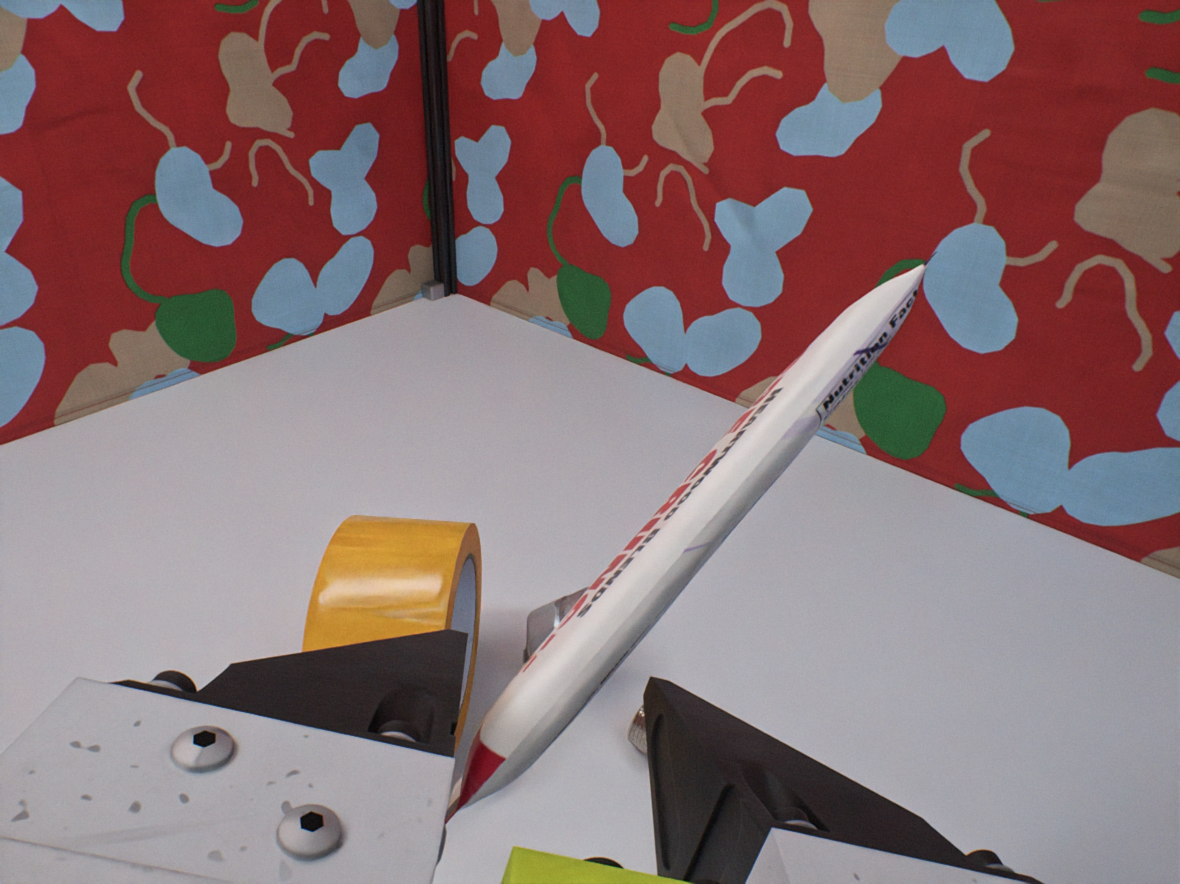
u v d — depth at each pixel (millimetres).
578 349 779
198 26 593
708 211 635
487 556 507
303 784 76
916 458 602
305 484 568
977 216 505
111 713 78
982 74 472
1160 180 436
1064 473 534
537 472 591
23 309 575
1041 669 441
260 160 672
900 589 494
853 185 550
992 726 406
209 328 695
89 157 570
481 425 647
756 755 119
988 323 527
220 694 90
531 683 134
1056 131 459
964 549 530
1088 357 496
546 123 710
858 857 88
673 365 726
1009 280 508
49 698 401
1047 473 541
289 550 506
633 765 380
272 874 66
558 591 482
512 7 683
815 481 594
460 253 865
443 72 762
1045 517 554
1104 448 511
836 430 639
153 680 90
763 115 573
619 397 697
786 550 523
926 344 561
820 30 523
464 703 390
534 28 677
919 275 159
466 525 366
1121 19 420
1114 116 438
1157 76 420
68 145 557
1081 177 460
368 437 626
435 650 132
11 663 420
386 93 743
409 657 124
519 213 779
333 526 528
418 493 563
